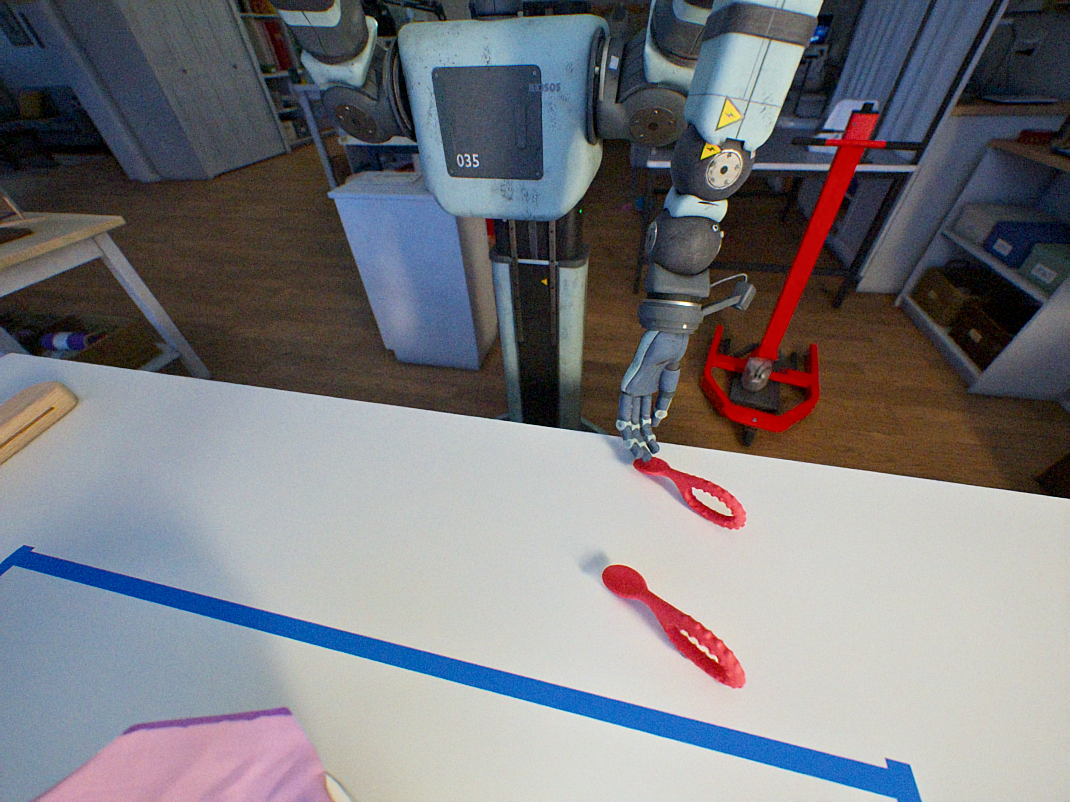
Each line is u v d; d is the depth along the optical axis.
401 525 0.438
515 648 0.347
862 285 2.402
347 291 2.636
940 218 2.109
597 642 0.349
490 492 0.467
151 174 4.965
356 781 0.288
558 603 0.373
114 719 0.319
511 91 0.511
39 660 0.351
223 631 0.364
